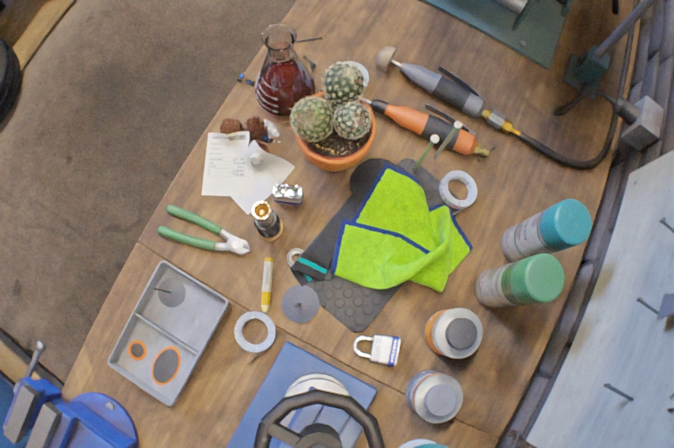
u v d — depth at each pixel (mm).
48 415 558
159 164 1725
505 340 744
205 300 743
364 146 688
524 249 694
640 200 631
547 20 867
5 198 1682
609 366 514
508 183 800
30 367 648
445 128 775
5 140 1735
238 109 814
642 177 652
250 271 758
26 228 1660
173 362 718
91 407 679
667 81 696
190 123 1761
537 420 617
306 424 403
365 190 777
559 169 809
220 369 725
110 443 603
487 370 734
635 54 911
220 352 730
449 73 819
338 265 744
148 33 1844
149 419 702
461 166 803
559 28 865
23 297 1603
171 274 749
